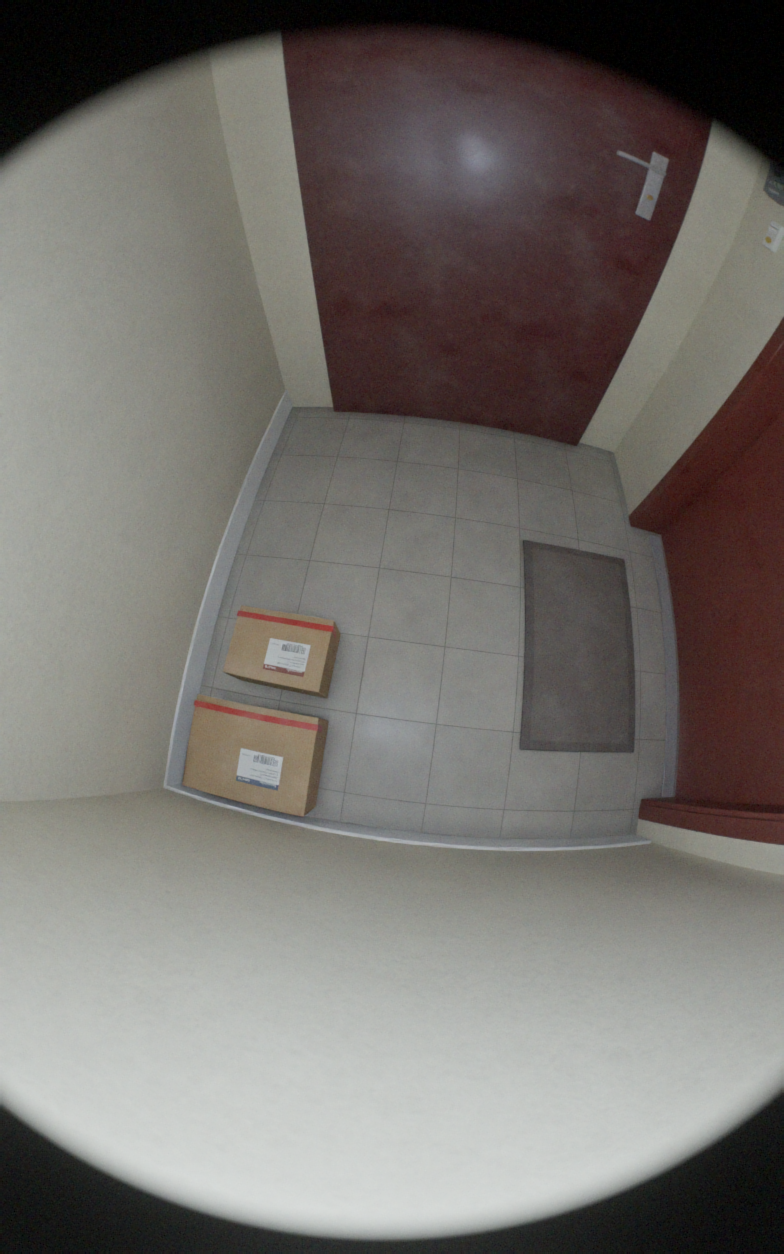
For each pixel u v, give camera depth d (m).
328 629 0.851
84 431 0.409
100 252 0.244
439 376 1.009
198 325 0.584
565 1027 0.148
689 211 0.229
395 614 0.988
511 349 0.854
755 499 0.586
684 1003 0.124
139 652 0.674
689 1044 0.073
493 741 0.886
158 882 0.321
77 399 0.369
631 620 0.966
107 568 0.547
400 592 1.006
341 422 1.205
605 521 1.072
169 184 0.245
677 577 0.954
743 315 0.350
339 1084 0.101
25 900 0.161
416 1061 0.128
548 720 0.892
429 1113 0.077
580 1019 0.153
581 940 0.294
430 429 1.187
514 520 1.070
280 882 0.428
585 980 0.210
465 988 0.223
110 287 0.312
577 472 1.132
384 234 0.559
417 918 0.375
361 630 0.976
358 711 0.916
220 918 0.290
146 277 0.371
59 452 0.373
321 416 1.218
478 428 1.189
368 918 0.363
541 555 1.029
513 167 0.312
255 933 0.280
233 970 0.207
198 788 0.734
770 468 0.512
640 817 0.790
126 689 0.637
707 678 0.772
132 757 0.656
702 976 0.150
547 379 0.925
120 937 0.191
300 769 0.749
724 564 0.729
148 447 0.581
